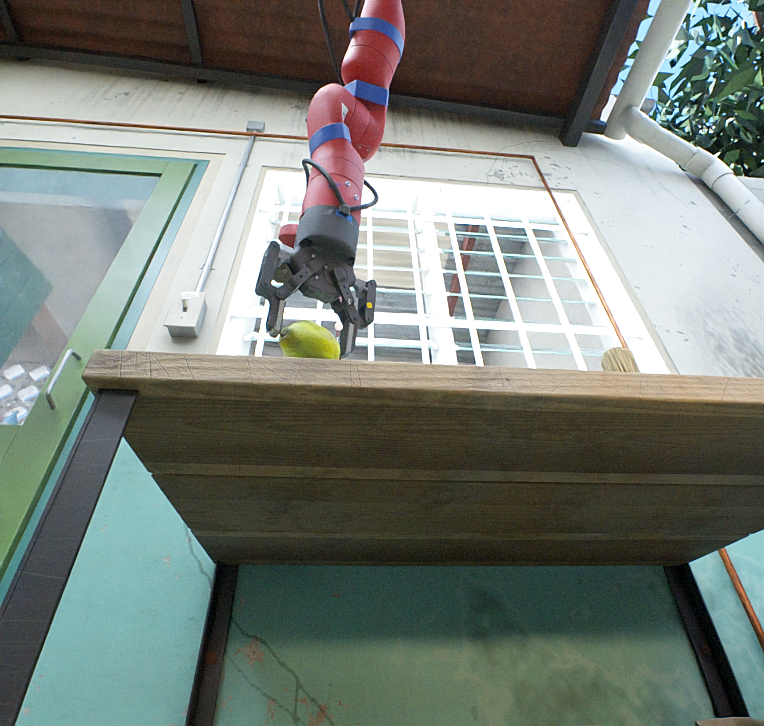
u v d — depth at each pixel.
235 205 1.365
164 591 0.693
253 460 0.434
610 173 1.723
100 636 0.648
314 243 0.510
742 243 1.488
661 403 0.367
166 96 1.811
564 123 1.832
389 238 3.057
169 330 1.000
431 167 1.622
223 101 1.826
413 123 1.847
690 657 0.695
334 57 0.604
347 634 0.678
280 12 1.733
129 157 1.499
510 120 1.859
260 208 1.406
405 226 2.992
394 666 0.657
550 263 2.634
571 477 0.477
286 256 0.503
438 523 0.580
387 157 1.640
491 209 1.626
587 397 0.359
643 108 2.350
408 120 1.862
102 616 0.664
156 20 1.798
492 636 0.693
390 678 0.647
